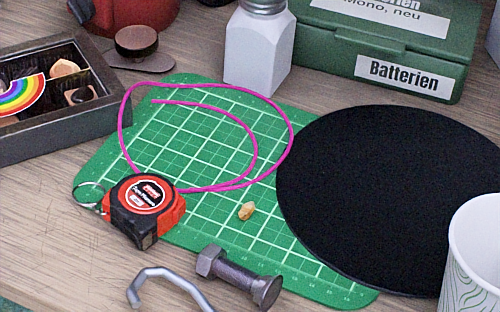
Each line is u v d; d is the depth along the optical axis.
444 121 0.698
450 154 0.669
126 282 0.567
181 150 0.658
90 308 0.550
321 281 0.574
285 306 0.561
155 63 0.733
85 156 0.651
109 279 0.568
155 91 0.708
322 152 0.661
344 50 0.720
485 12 0.834
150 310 0.552
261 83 0.706
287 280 0.572
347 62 0.727
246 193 0.629
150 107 0.693
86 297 0.556
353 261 0.584
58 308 0.551
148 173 0.608
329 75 0.743
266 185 0.636
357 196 0.629
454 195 0.636
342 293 0.567
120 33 0.724
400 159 0.661
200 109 0.695
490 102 0.730
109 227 0.601
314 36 0.721
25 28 0.767
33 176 0.633
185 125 0.679
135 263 0.579
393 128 0.687
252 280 0.550
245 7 0.669
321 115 0.703
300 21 0.716
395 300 0.569
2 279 0.563
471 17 0.728
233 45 0.694
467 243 0.510
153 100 0.695
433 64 0.699
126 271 0.574
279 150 0.665
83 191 0.620
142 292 0.562
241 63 0.702
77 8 0.726
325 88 0.730
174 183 0.632
